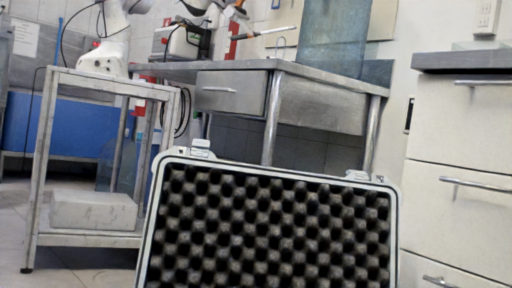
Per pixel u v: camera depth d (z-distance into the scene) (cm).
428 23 179.2
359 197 99.0
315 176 99.6
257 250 93.8
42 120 162.5
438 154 108.2
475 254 99.3
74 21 389.2
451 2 172.6
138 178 212.8
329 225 97.5
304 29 224.1
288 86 162.7
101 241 174.6
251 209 95.1
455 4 171.3
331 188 101.5
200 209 95.0
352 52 207.3
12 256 180.4
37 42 372.6
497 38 158.2
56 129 334.5
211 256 93.8
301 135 227.2
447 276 103.6
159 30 310.7
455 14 170.9
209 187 95.9
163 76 250.5
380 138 191.2
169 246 90.6
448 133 106.8
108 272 179.0
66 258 187.6
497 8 156.7
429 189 109.0
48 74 162.0
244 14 218.7
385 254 95.8
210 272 90.7
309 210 99.6
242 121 265.6
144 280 88.7
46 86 162.1
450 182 100.7
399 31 189.1
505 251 94.7
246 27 212.3
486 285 96.9
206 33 293.7
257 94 159.1
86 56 180.6
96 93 405.2
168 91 180.2
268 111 156.5
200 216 96.1
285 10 243.8
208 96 183.1
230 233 94.1
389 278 95.2
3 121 319.0
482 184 95.4
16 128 318.8
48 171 390.0
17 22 362.2
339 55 213.1
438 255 105.7
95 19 399.3
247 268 94.1
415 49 182.5
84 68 180.1
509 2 156.3
